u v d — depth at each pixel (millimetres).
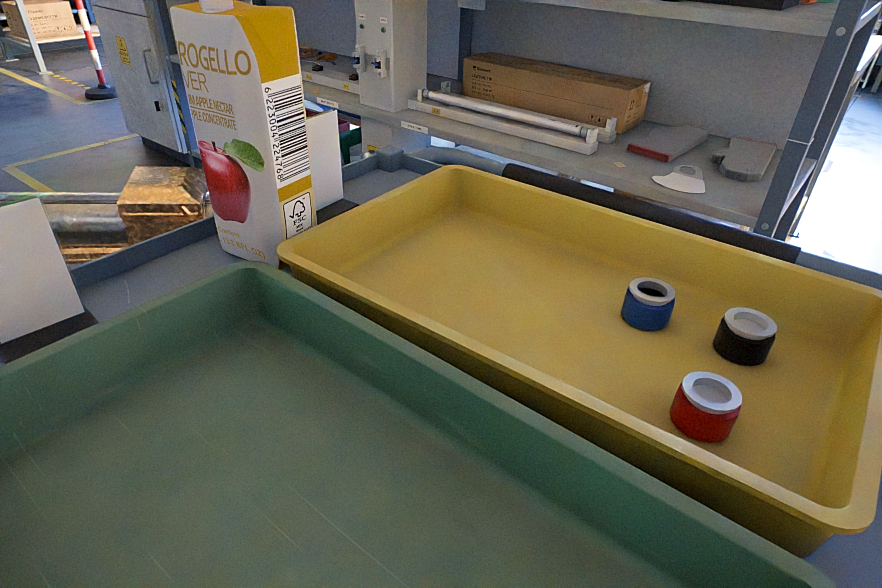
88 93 3821
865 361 339
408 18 1754
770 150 1578
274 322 393
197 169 1764
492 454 297
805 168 1530
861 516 235
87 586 244
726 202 1332
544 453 273
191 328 368
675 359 380
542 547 264
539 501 283
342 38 2538
